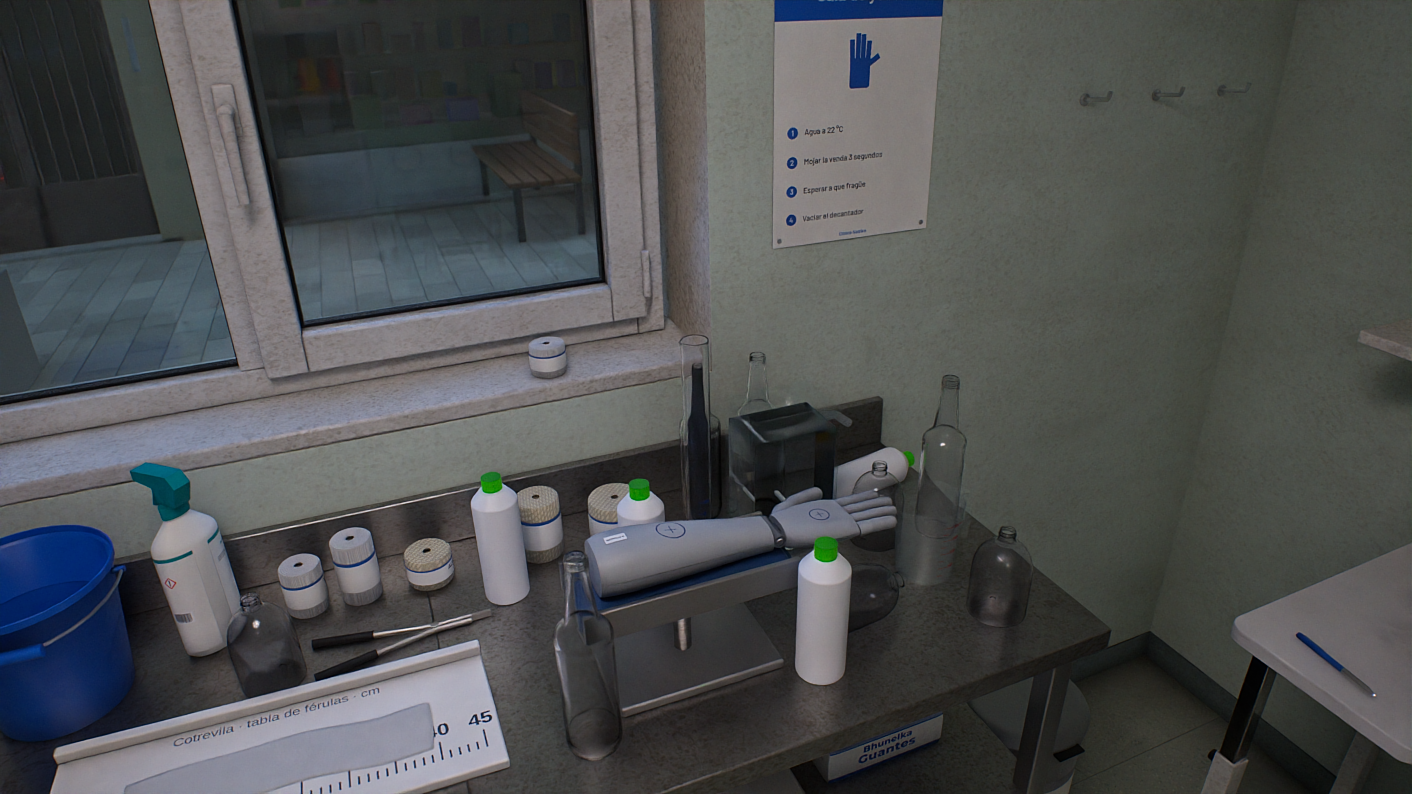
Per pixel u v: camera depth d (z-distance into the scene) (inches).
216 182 47.82
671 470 59.17
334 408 51.95
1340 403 68.80
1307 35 65.71
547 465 56.37
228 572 45.95
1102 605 86.94
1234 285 75.74
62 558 43.91
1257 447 76.68
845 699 42.27
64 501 45.77
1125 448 78.51
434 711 41.32
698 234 56.09
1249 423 77.03
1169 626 89.79
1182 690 88.53
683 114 54.72
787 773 54.35
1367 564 59.57
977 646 45.34
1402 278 62.60
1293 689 77.09
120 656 42.26
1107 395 74.71
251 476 49.25
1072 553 81.54
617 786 37.92
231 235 49.17
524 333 57.43
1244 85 66.98
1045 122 60.93
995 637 45.91
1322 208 67.33
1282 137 69.29
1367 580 57.99
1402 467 64.96
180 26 44.31
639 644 45.35
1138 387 75.92
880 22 53.06
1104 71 61.18
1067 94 60.72
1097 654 89.74
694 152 54.17
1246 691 56.38
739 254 55.75
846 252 58.78
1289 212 69.97
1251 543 78.91
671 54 54.75
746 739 40.18
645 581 40.62
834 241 58.08
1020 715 64.54
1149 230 69.00
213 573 44.77
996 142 59.98
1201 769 79.44
